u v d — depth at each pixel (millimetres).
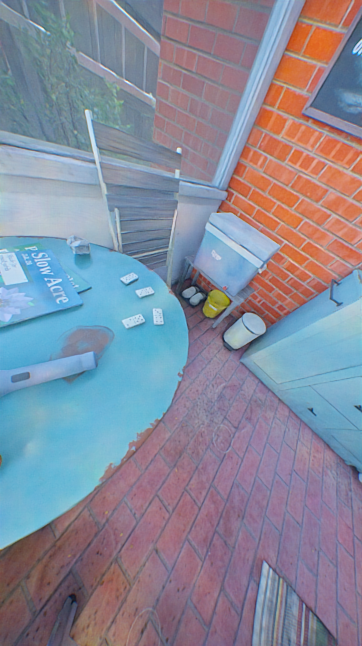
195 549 614
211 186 961
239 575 611
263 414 1051
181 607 529
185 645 493
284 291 1129
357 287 652
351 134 641
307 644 565
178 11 808
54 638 378
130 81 444
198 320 1375
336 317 664
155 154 564
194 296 1462
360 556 773
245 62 618
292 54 654
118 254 447
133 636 474
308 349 820
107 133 440
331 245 852
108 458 197
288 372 977
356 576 724
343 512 863
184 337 350
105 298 341
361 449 898
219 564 611
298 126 732
